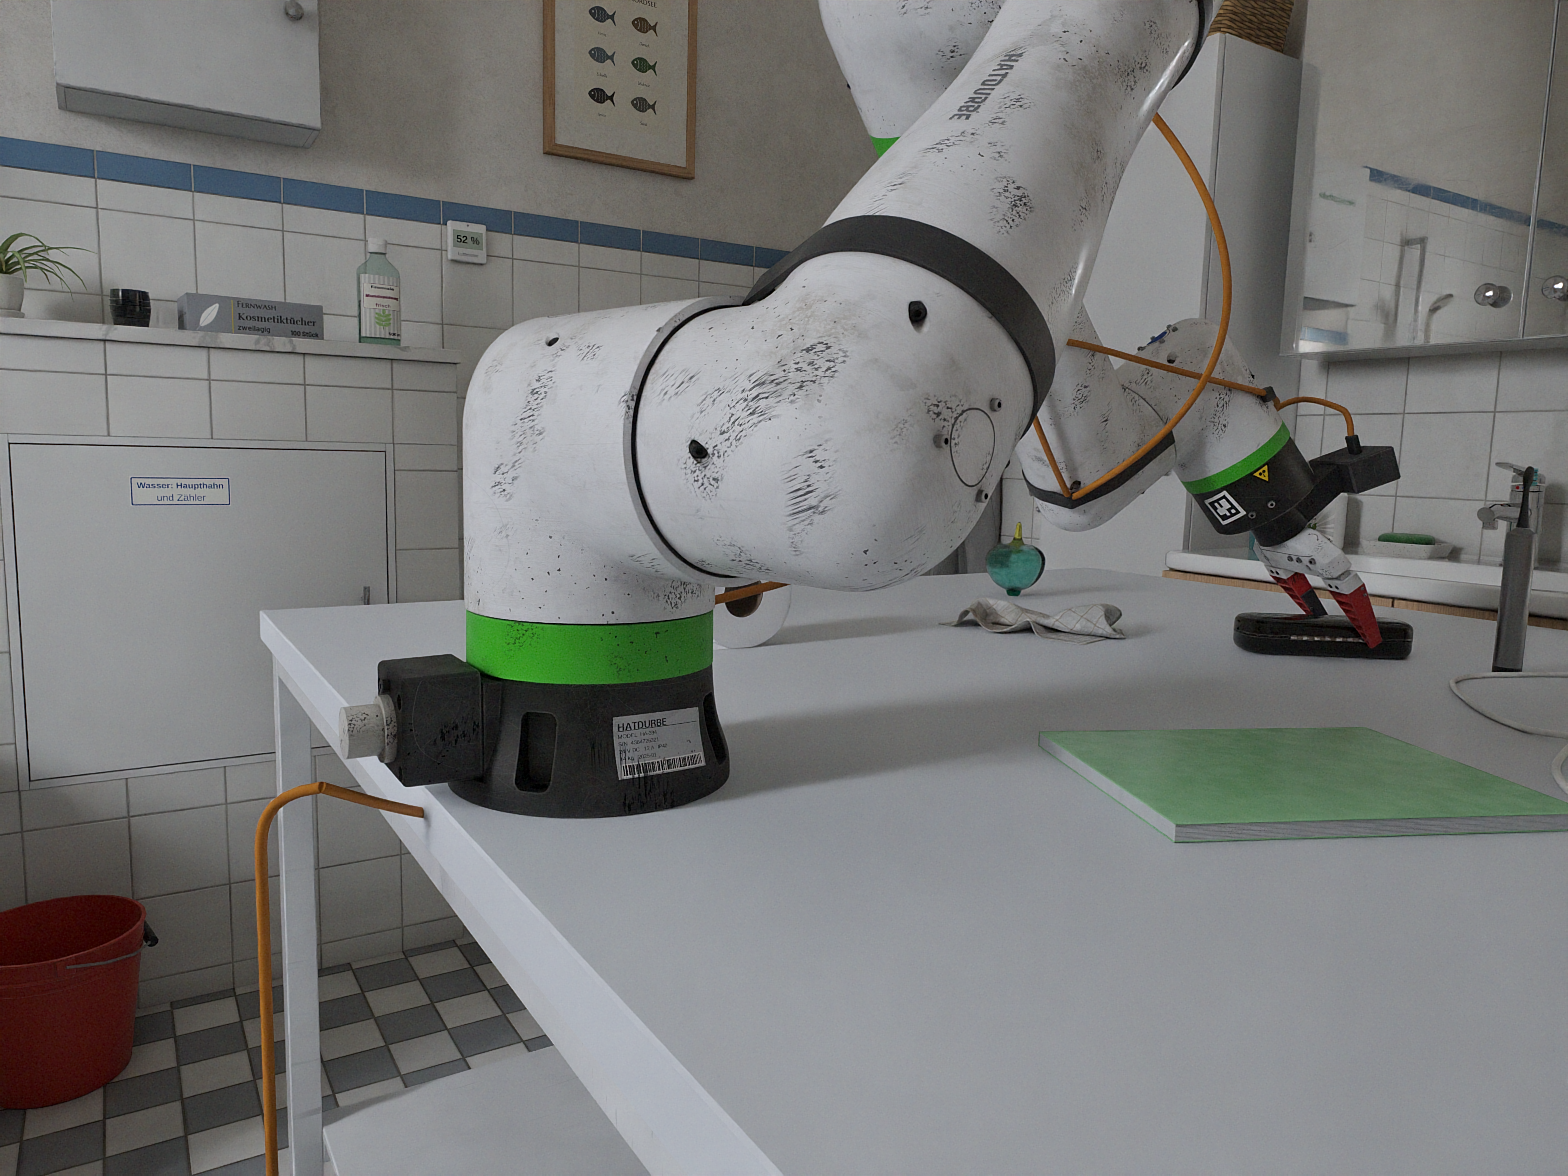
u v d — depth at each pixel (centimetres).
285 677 106.5
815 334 40.5
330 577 194.8
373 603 199.4
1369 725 75.4
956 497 40.5
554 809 52.2
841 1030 33.6
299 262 205.4
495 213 223.9
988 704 78.9
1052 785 59.6
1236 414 94.8
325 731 87.6
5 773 172.2
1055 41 48.9
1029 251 43.1
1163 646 105.9
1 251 170.8
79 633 175.2
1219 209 189.8
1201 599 143.6
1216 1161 27.7
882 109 73.7
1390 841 52.0
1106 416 89.3
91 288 188.3
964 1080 31.1
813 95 262.4
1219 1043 33.4
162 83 177.5
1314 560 97.0
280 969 198.4
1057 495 93.8
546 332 52.6
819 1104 29.8
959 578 161.5
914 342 40.0
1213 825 51.2
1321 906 44.1
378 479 197.3
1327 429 204.3
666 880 45.0
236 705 189.0
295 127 190.6
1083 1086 30.9
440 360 199.9
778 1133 28.4
